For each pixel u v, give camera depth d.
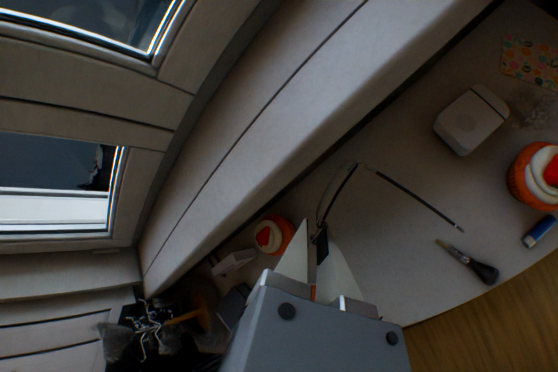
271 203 0.427
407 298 0.207
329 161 0.300
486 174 0.143
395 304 0.217
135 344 1.837
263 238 0.300
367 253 0.254
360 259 0.261
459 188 0.169
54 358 0.253
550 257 0.115
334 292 0.092
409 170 0.215
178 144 0.305
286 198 0.359
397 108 0.220
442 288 0.176
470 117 0.129
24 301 0.268
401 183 0.223
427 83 0.185
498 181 0.133
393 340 0.054
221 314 0.391
